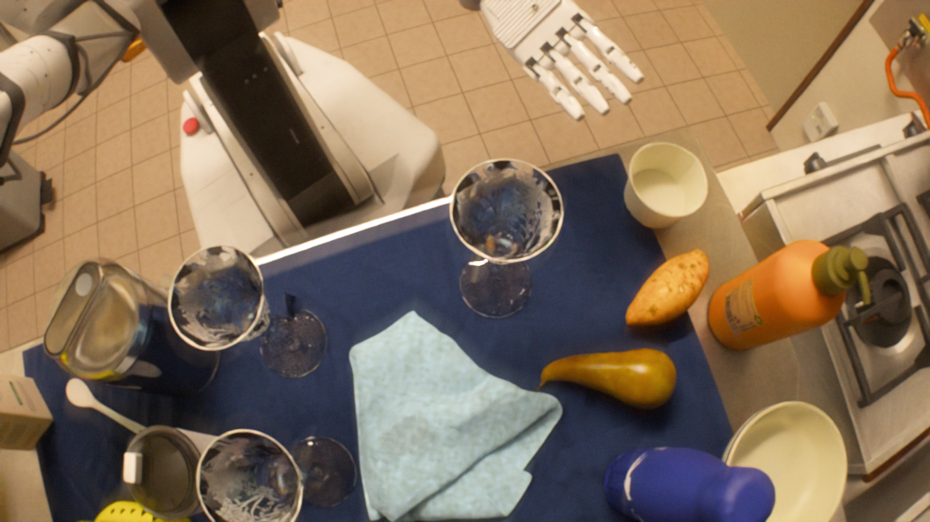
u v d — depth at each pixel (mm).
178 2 678
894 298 581
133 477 389
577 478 530
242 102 833
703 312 581
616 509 519
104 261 405
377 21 1693
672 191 618
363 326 581
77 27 453
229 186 1100
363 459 522
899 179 691
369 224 617
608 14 1698
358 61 1642
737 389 554
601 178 630
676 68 1630
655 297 540
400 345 554
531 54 489
